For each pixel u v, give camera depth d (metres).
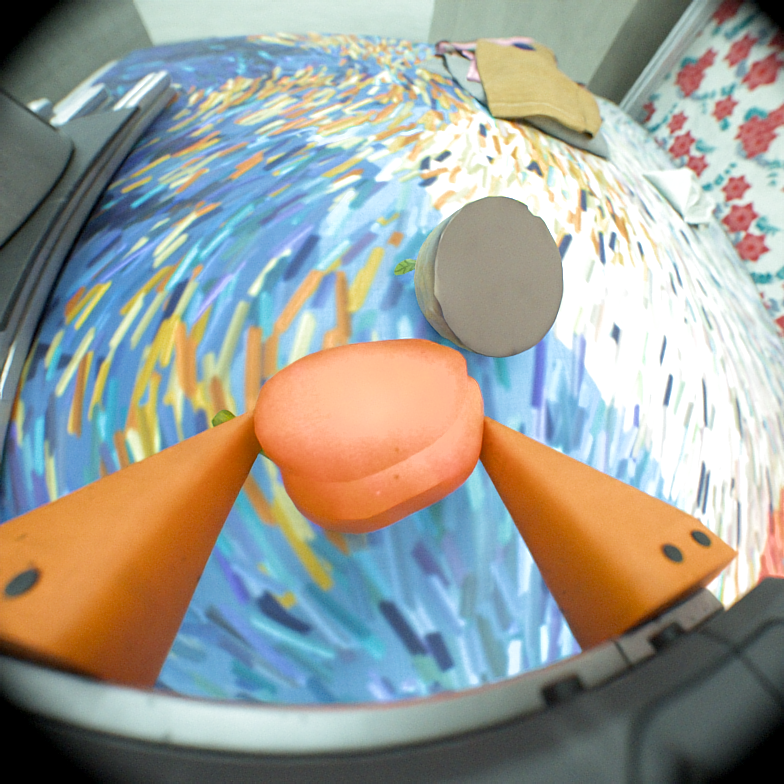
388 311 0.165
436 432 0.078
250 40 0.305
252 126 0.209
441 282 0.107
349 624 0.112
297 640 0.105
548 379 0.168
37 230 0.106
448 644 0.114
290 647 0.103
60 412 0.112
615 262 0.221
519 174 0.237
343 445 0.070
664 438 0.172
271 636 0.103
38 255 0.107
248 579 0.111
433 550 0.130
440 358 0.088
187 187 0.175
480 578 0.128
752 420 0.205
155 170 0.177
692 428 0.181
